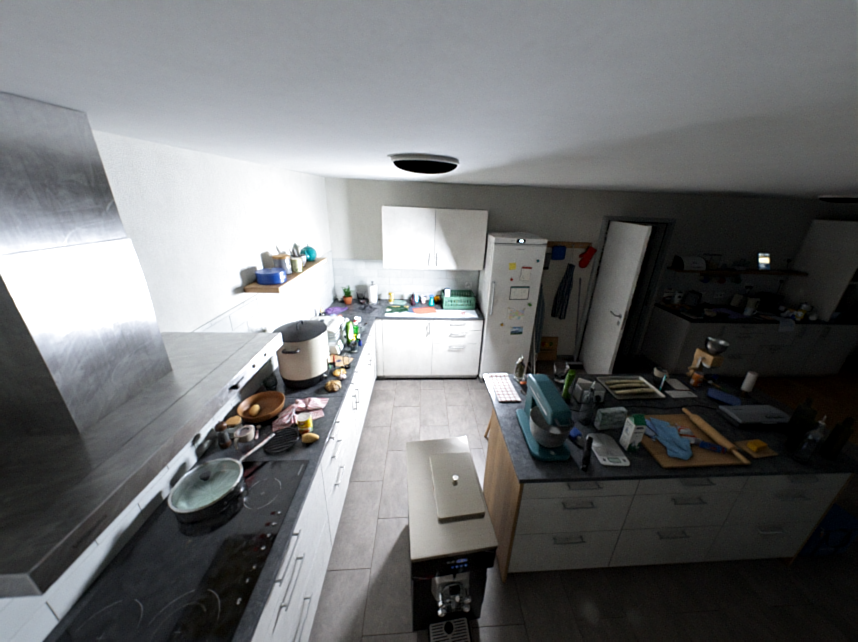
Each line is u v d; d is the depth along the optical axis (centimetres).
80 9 30.3
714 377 232.7
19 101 62.7
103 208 79.2
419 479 162.2
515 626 161.1
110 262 80.8
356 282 379.5
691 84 41.7
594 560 177.1
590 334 401.7
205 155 151.5
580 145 88.2
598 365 371.1
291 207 251.7
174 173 132.8
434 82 44.9
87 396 75.8
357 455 261.6
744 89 42.6
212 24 31.8
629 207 371.7
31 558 49.7
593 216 372.4
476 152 109.9
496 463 196.2
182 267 137.9
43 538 52.6
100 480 63.1
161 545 112.3
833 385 402.6
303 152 131.9
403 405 326.5
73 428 73.7
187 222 140.5
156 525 118.8
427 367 362.5
